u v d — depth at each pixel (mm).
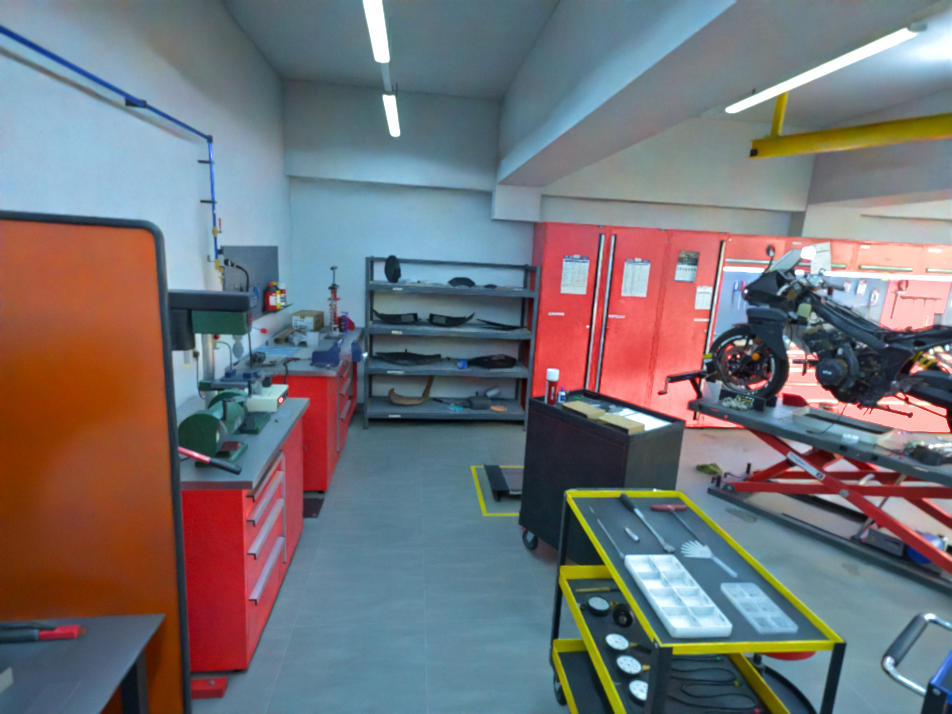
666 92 1975
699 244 5003
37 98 1666
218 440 1926
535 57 3431
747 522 3567
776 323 3569
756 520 3603
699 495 3927
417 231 5135
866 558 3195
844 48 2358
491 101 4785
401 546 3036
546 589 2727
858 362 3300
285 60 4098
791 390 5457
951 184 3955
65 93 1793
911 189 4255
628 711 1429
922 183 4170
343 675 2126
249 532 2039
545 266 4873
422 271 5223
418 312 5306
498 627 2436
